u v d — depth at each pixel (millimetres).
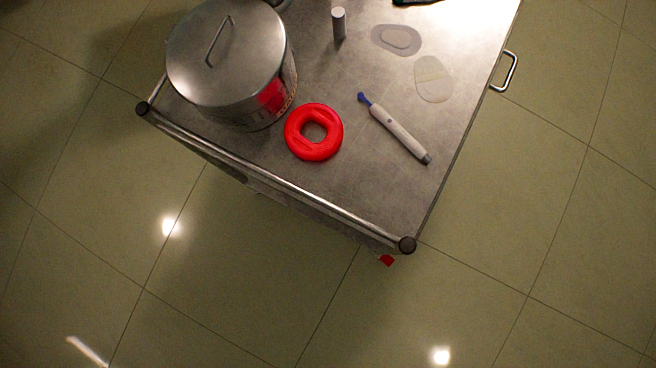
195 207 1556
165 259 1537
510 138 1528
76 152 1614
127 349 1500
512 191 1503
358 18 703
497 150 1525
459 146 668
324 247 1514
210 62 540
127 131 1611
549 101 1538
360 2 707
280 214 1536
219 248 1532
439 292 1472
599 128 1514
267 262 1517
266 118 647
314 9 710
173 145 1591
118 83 1642
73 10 1713
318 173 672
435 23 696
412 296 1475
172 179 1574
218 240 1536
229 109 572
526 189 1501
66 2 1724
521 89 1550
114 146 1606
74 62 1672
